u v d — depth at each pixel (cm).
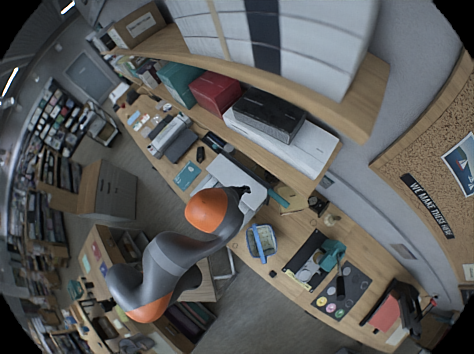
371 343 40.8
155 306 30.2
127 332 77.4
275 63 16.7
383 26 10.6
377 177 44.2
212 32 17.4
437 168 17.7
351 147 45.8
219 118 61.3
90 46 224.9
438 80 7.8
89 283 95.3
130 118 161.0
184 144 121.0
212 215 38.9
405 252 50.0
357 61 9.8
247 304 149.2
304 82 16.4
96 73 311.8
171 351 68.5
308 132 44.1
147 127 146.1
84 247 116.9
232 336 134.6
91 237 118.5
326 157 40.5
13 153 133.8
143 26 38.3
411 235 41.7
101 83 350.2
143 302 29.5
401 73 15.3
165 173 121.0
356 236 78.2
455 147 9.9
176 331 84.9
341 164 57.3
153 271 32.9
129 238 163.4
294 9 8.5
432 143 16.5
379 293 58.8
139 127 149.7
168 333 79.8
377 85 15.1
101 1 33.2
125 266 37.0
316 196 92.6
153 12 35.6
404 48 10.6
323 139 42.4
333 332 109.5
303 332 120.5
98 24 77.3
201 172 114.3
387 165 34.5
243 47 17.3
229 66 21.2
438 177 18.2
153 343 70.8
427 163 20.4
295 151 43.0
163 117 145.1
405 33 7.8
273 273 81.0
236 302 152.3
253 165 108.0
